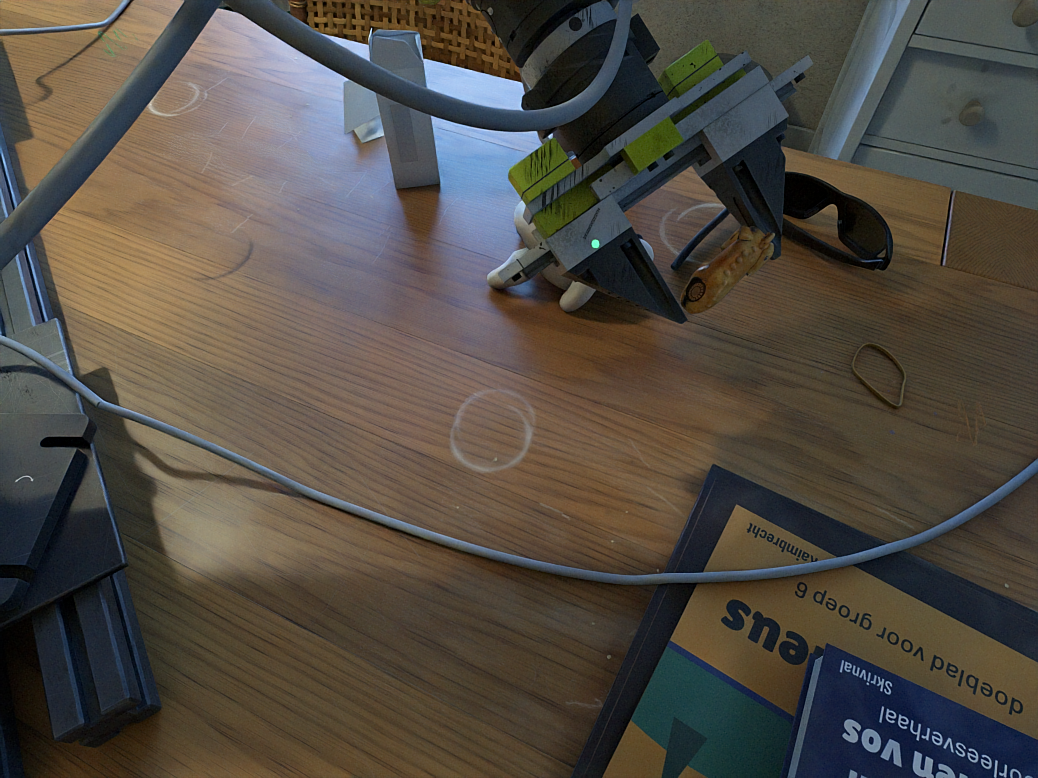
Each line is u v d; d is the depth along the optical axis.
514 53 0.349
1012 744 0.333
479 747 0.374
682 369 0.519
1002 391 0.502
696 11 1.667
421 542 0.443
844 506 0.452
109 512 0.408
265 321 0.555
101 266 0.595
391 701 0.388
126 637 0.395
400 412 0.501
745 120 0.343
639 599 0.419
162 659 0.403
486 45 0.840
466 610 0.417
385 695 0.390
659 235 0.605
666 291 0.359
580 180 0.344
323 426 0.495
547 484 0.465
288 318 0.556
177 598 0.424
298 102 0.734
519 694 0.389
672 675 0.379
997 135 1.029
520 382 0.515
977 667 0.379
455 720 0.382
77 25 0.792
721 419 0.493
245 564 0.436
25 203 0.147
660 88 0.344
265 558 0.438
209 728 0.381
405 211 0.629
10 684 0.397
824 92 1.702
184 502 0.462
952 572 0.425
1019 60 0.925
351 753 0.373
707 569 0.414
